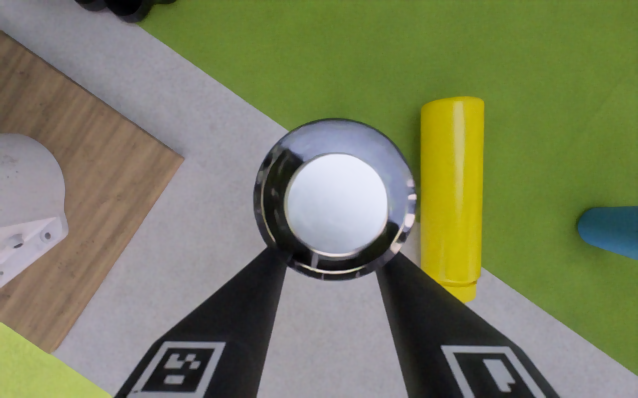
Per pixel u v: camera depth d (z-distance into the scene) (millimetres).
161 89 403
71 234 398
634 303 402
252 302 108
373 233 99
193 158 406
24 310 404
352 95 397
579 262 401
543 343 408
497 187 399
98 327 418
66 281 401
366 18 393
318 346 414
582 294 403
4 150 347
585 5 387
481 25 390
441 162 335
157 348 86
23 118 393
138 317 417
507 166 398
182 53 399
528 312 406
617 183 396
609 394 409
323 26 394
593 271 401
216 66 399
